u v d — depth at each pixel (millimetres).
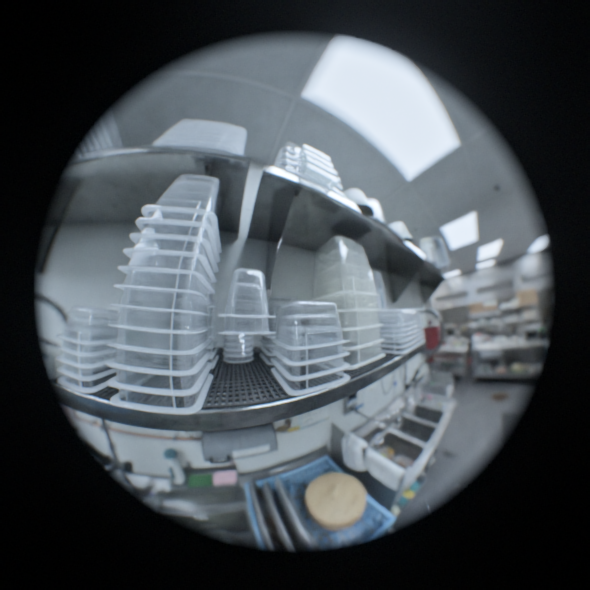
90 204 209
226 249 625
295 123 564
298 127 591
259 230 626
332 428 619
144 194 311
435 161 597
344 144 688
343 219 553
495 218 800
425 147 529
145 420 102
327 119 528
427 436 602
